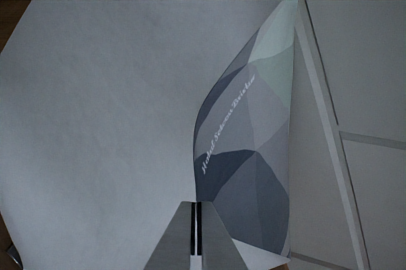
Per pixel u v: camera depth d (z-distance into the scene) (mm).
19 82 284
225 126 301
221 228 248
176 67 372
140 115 346
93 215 309
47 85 299
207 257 225
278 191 372
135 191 331
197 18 380
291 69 348
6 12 378
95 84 328
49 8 317
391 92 357
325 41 359
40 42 304
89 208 307
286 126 370
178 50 375
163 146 351
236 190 331
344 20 338
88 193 306
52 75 304
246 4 369
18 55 289
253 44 277
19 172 277
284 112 357
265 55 295
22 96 283
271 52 299
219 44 387
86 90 321
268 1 352
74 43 324
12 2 389
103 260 320
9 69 281
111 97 334
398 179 413
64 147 298
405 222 445
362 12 325
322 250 554
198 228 249
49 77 302
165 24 372
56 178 291
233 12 379
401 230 456
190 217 258
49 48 308
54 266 298
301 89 405
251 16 373
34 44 301
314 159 456
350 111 392
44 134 289
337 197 475
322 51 367
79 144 306
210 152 296
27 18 302
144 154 340
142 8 364
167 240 237
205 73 383
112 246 323
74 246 302
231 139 312
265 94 321
